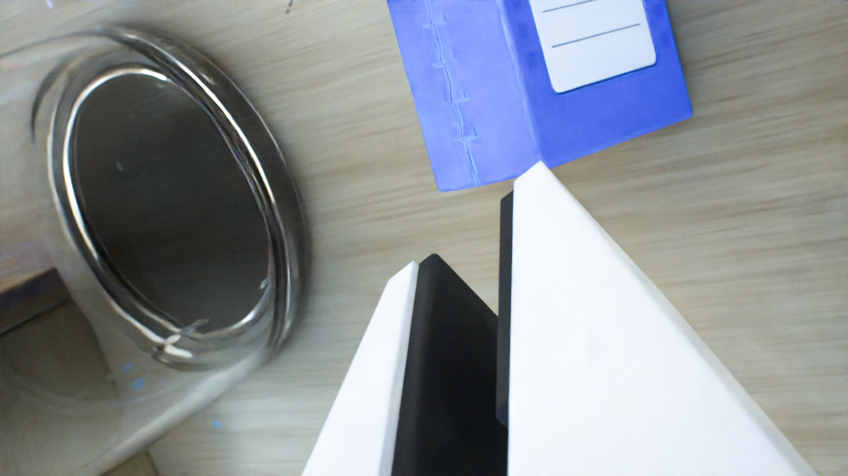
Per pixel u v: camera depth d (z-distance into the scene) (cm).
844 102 20.2
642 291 8.1
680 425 6.7
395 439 9.4
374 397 9.9
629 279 8.4
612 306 8.3
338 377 29.2
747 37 20.7
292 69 26.7
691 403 6.8
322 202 27.5
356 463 9.3
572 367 8.0
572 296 8.8
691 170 22.2
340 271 28.0
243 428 31.9
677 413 6.8
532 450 7.6
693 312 23.2
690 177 22.2
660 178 22.6
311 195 27.6
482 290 25.8
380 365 10.3
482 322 11.4
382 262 27.1
